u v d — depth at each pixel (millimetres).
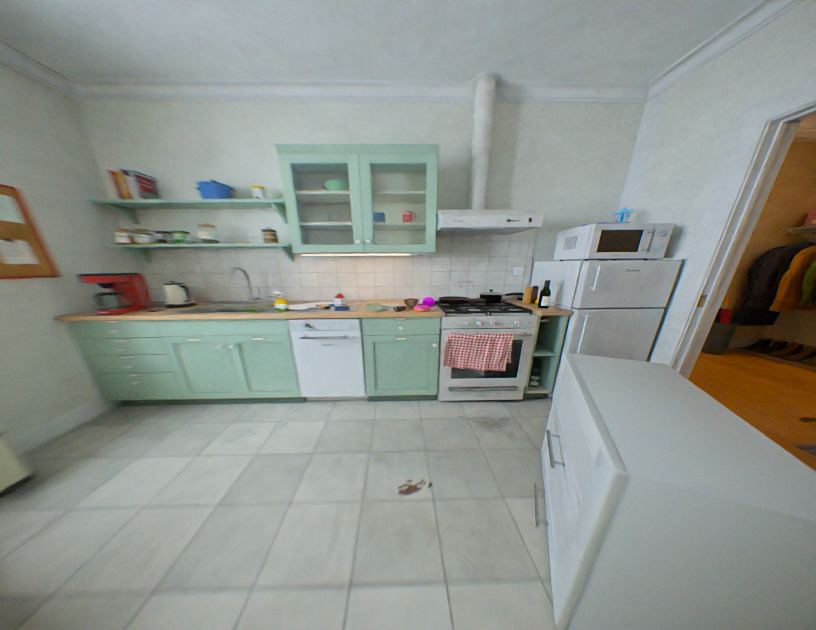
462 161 1824
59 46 1322
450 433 1534
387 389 1813
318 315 1573
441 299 1929
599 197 1927
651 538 521
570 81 1603
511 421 1646
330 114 1712
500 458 1334
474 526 989
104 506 1083
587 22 1211
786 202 2473
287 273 2062
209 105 1681
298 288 2106
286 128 1733
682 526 489
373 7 1133
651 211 1708
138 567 862
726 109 1312
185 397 1791
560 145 1804
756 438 593
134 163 1784
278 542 937
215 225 1934
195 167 1800
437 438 1490
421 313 1584
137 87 1610
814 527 408
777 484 470
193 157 1779
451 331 1631
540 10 1152
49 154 1530
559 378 1178
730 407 1787
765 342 2829
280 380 1770
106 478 1226
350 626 718
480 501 1093
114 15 1161
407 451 1388
